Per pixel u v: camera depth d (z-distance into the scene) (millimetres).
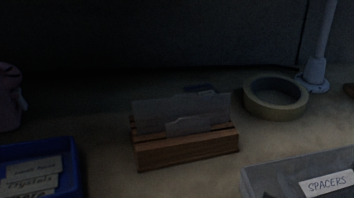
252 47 511
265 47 525
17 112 295
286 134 407
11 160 264
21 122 302
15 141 284
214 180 314
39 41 349
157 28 410
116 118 343
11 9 319
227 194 304
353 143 434
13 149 260
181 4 408
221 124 341
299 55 579
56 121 316
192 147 312
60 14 344
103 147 307
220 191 305
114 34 386
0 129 282
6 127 284
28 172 258
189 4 414
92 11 359
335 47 620
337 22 581
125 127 336
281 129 412
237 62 512
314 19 547
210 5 430
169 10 405
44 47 355
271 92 480
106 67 405
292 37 544
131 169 296
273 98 467
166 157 302
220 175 321
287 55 563
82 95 356
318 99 504
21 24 331
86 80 379
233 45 489
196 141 311
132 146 311
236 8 454
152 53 426
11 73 276
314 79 516
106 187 273
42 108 324
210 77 464
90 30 369
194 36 445
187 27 431
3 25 324
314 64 502
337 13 568
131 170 295
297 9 514
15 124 289
